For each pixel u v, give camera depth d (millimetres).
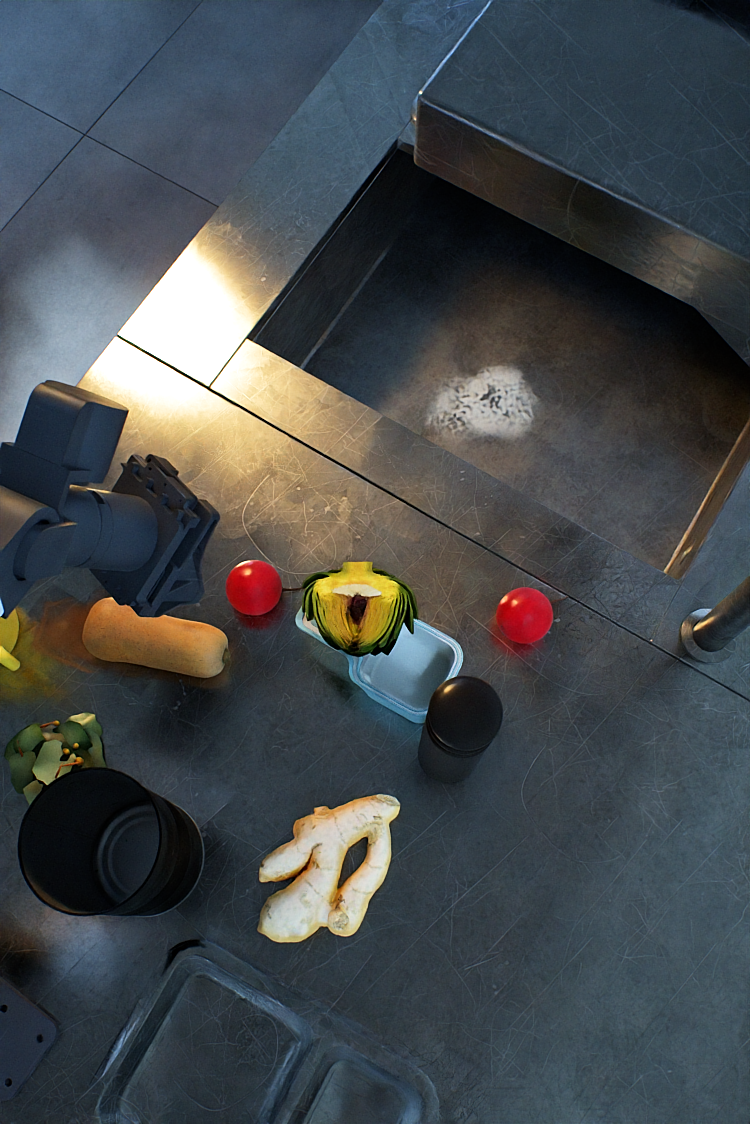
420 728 951
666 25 559
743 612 860
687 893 905
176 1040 865
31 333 2082
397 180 1241
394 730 951
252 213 1136
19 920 896
